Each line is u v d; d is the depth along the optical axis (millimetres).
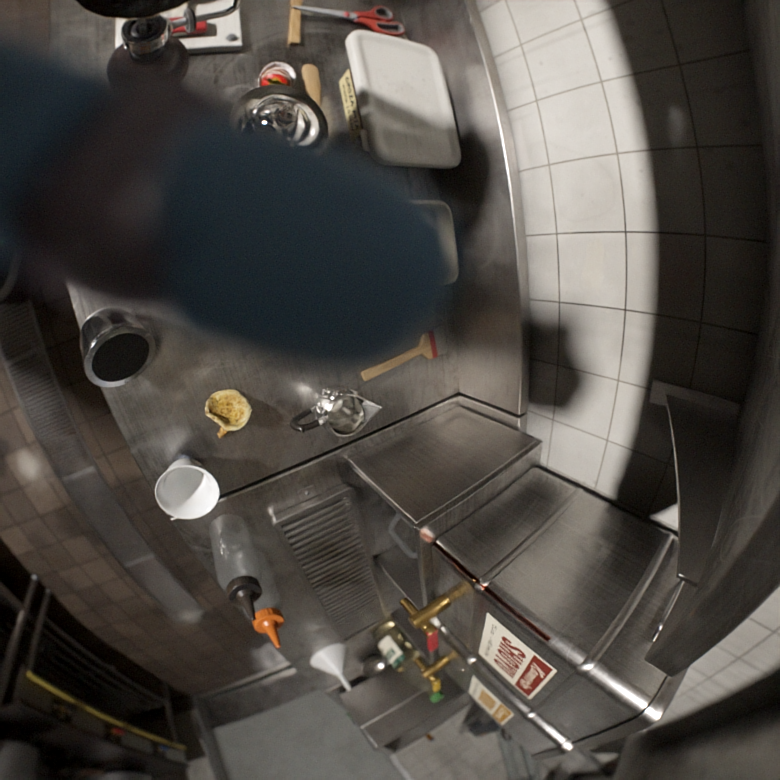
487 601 298
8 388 678
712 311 227
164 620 1187
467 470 448
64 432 834
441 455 495
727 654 204
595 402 404
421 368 564
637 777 232
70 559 890
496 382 534
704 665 237
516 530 365
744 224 161
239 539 461
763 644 156
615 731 140
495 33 271
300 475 492
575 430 448
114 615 1031
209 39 225
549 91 272
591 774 487
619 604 228
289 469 484
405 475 464
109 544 990
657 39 129
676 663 92
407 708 678
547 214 369
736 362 214
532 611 258
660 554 257
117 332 248
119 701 908
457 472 449
